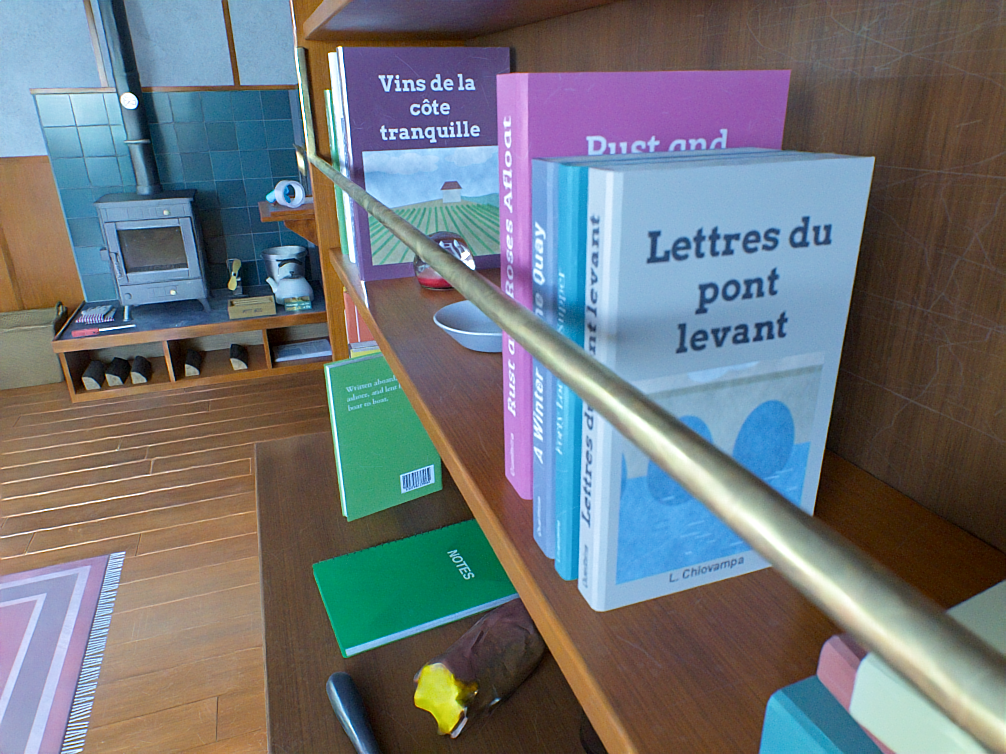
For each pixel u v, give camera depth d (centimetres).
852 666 20.3
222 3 352.1
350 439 86.0
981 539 33.8
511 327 24.4
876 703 17.5
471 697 58.8
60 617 191.3
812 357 28.4
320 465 103.4
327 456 105.9
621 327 24.8
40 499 249.1
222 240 389.6
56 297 374.2
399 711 61.9
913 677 9.9
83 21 336.6
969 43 30.8
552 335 22.0
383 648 69.0
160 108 357.8
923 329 35.1
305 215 241.4
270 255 377.3
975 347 32.6
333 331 105.7
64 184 355.6
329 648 69.1
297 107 377.1
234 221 388.2
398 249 82.8
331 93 89.2
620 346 25.1
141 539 225.2
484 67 78.8
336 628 70.0
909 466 37.1
